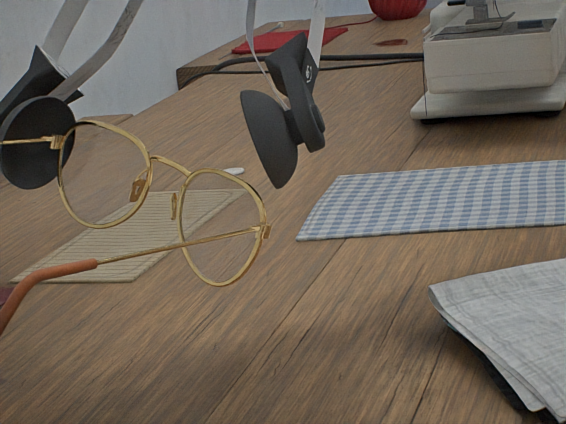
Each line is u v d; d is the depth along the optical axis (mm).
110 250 919
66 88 587
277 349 698
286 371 667
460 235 862
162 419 626
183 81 1766
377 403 615
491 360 617
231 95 1498
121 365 702
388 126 1229
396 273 800
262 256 868
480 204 925
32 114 579
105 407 648
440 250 835
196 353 707
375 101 1359
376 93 1404
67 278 863
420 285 773
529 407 574
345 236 886
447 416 592
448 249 835
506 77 1086
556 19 1146
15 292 420
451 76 1098
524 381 588
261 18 2141
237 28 2023
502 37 1079
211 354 703
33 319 795
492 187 966
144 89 1665
